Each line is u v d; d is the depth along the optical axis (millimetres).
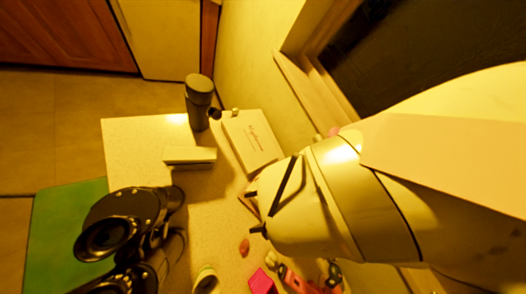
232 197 498
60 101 864
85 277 397
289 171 73
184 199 390
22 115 751
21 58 760
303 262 527
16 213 610
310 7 488
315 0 472
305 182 73
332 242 61
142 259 156
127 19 804
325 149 68
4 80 772
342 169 55
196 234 396
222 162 539
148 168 407
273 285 370
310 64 651
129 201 163
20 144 703
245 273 414
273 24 603
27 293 341
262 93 808
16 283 539
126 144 405
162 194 212
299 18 511
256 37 724
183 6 860
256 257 450
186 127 527
